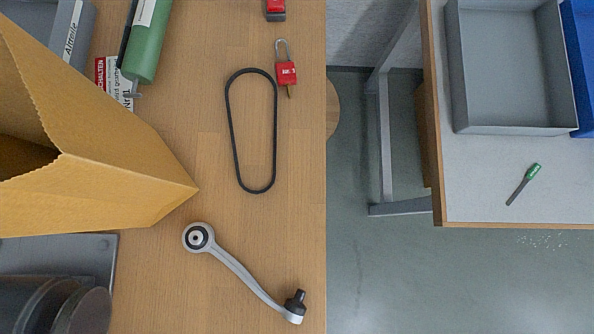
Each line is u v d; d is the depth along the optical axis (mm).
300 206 560
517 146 740
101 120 327
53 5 611
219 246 525
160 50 583
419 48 1359
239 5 633
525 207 712
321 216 559
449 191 711
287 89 602
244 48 615
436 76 765
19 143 369
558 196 720
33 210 263
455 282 1400
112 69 593
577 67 730
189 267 532
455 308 1379
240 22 626
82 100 309
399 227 1436
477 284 1403
